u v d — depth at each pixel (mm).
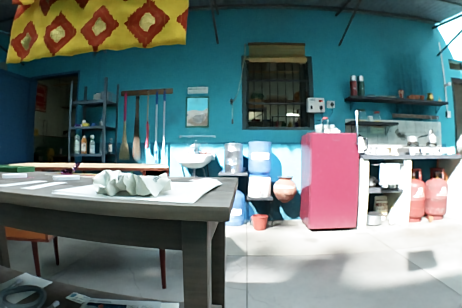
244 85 3341
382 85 3157
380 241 2224
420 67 3098
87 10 420
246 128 3334
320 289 1464
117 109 3464
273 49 3274
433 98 2931
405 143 3111
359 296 1322
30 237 1257
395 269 1597
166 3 405
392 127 3132
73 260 1808
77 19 431
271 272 1760
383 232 2475
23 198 448
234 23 3351
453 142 3037
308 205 2758
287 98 7513
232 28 3353
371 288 1392
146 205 423
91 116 3525
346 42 3209
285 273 1732
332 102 3153
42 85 7240
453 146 3036
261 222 2792
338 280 1557
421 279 1380
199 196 473
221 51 3363
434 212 2671
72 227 479
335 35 3223
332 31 3227
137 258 1976
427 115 3064
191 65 3398
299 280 1610
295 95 7491
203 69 3382
